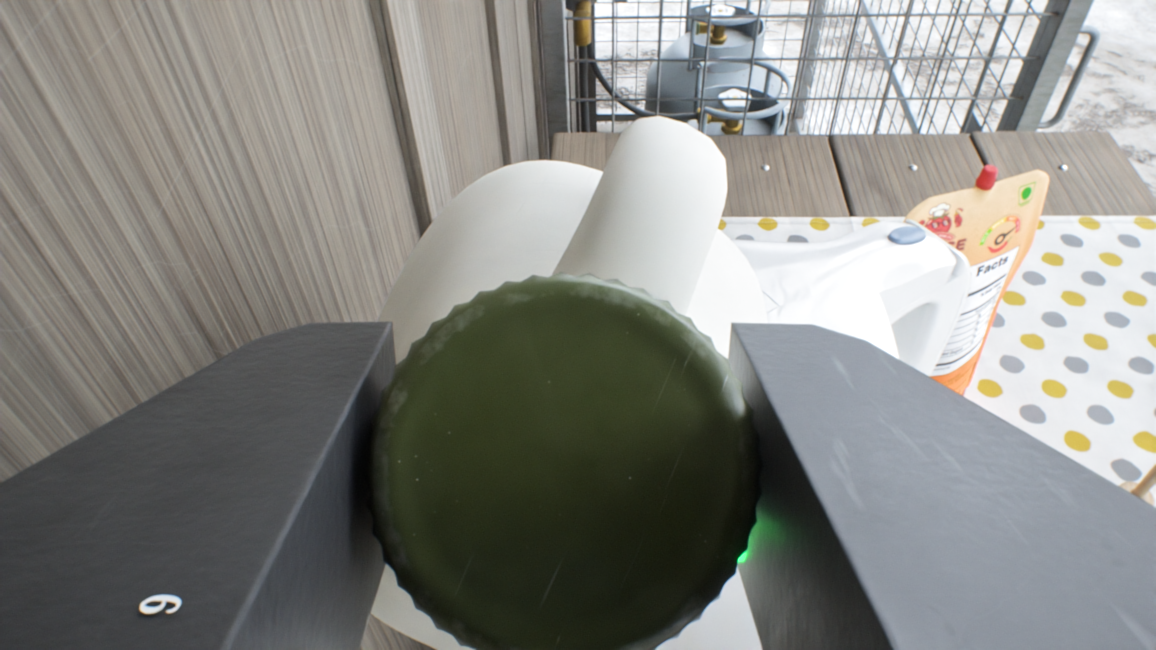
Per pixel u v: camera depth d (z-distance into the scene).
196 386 0.084
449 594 0.079
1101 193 0.723
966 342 0.492
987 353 0.604
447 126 0.450
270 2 0.220
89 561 0.059
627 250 0.110
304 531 0.066
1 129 0.124
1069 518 0.064
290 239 0.236
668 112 1.801
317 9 0.255
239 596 0.055
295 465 0.070
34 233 0.132
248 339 0.209
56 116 0.137
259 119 0.214
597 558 0.080
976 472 0.070
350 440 0.080
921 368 0.400
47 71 0.134
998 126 0.976
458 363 0.081
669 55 1.811
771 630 0.081
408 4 0.337
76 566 0.058
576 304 0.081
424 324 0.127
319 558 0.070
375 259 0.319
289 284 0.235
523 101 0.809
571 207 0.150
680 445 0.081
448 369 0.081
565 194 0.156
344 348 0.093
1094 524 0.063
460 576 0.080
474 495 0.080
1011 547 0.061
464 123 0.500
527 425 0.081
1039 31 0.881
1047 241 0.683
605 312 0.081
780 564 0.078
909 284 0.330
